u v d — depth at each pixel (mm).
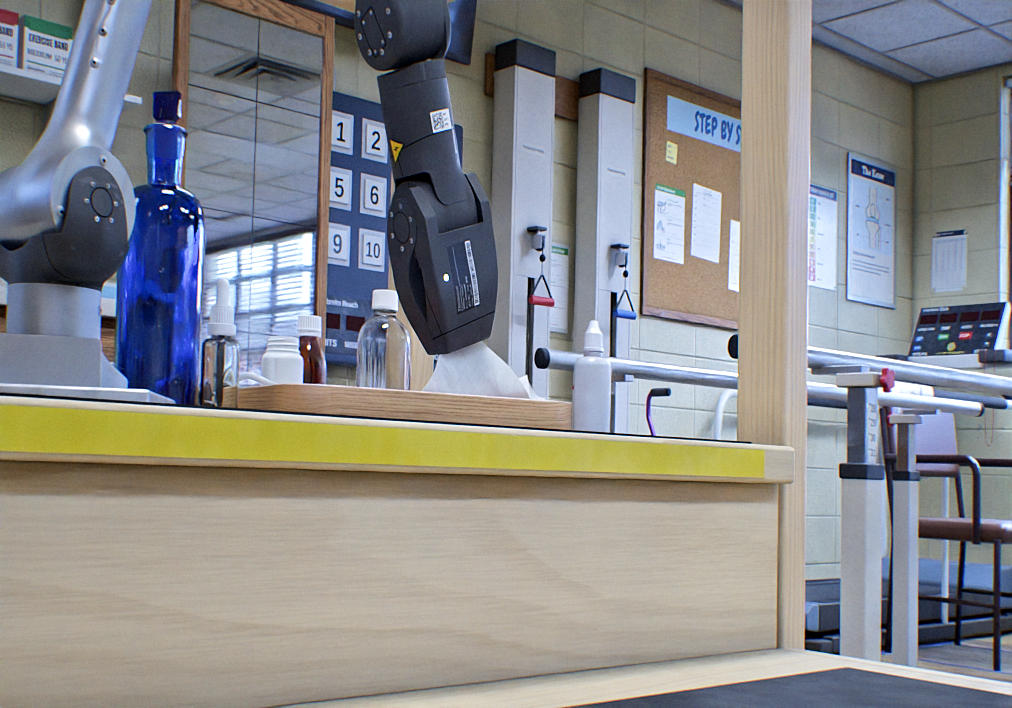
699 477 1080
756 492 1165
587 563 1013
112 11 922
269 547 816
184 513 776
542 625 978
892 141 7279
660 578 1072
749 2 1270
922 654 5308
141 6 939
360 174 4645
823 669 1063
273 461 796
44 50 3740
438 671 908
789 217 1226
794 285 1229
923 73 7224
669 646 1078
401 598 887
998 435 6945
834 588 6043
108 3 922
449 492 918
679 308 5949
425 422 898
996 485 6939
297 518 830
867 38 6701
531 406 1166
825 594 5716
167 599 767
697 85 6062
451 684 915
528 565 969
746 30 1271
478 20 5151
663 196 5888
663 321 5888
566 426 1190
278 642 819
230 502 797
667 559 1079
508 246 5050
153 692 759
